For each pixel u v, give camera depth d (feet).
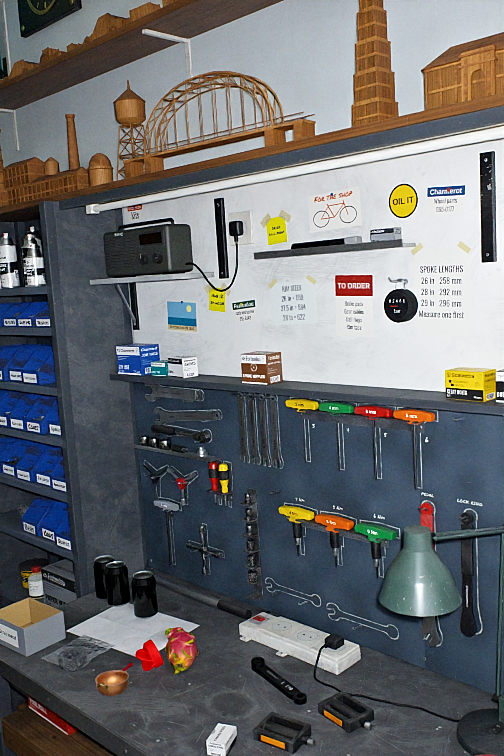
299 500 6.210
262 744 4.837
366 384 5.639
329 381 5.887
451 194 4.938
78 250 7.101
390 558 5.632
